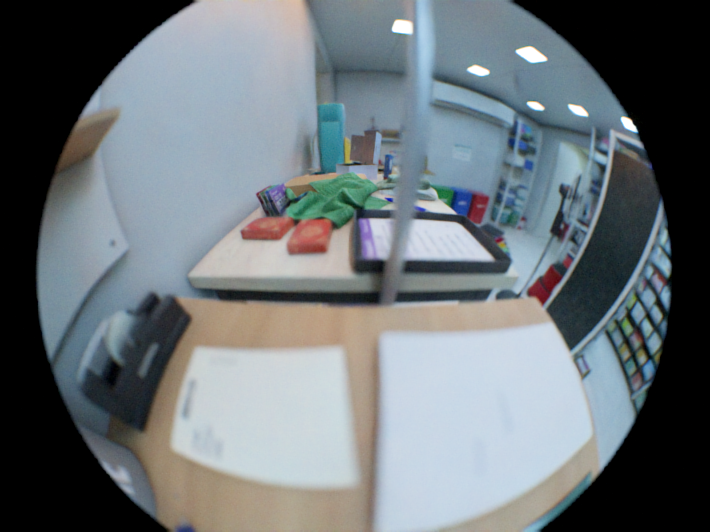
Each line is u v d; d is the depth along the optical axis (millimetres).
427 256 243
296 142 721
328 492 61
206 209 269
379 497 53
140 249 137
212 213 288
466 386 103
